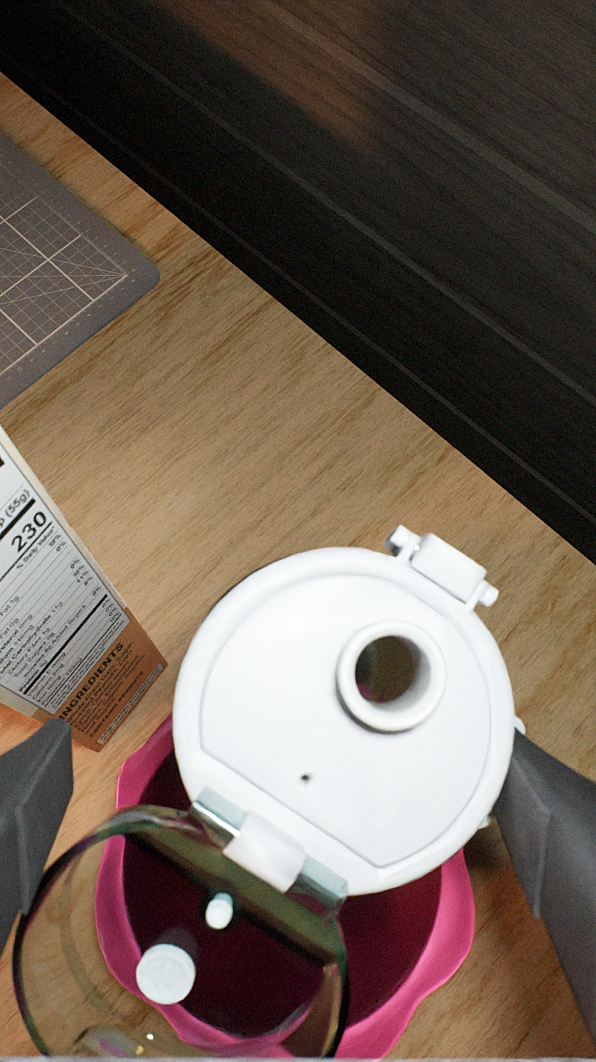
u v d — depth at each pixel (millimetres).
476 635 171
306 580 169
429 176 700
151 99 942
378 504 536
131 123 1018
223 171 940
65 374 571
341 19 646
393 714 153
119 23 878
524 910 451
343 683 151
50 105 1152
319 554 172
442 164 679
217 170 948
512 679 496
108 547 527
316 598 168
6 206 619
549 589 515
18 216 616
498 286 737
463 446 989
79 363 574
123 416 559
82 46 970
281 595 168
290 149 817
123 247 605
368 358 1005
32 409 562
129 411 561
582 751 481
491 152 638
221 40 773
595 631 505
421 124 664
